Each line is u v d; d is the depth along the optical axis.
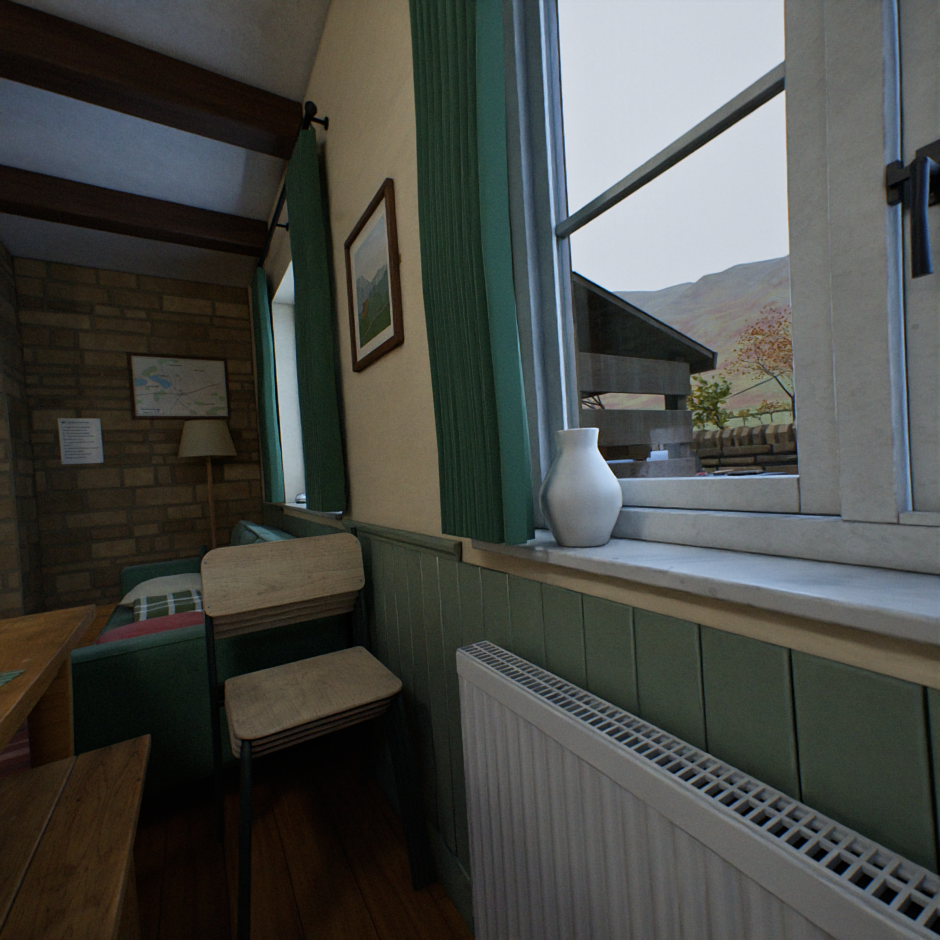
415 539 1.202
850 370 0.529
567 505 0.738
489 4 0.716
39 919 0.707
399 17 1.141
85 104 1.909
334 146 1.632
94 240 2.902
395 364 1.300
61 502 3.133
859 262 0.517
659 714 0.613
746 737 0.518
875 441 0.514
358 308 1.503
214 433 3.261
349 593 1.498
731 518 0.653
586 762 0.594
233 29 1.627
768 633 0.497
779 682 0.484
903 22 0.499
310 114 1.610
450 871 1.169
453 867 1.153
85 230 2.790
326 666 1.303
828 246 0.561
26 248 2.967
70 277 3.181
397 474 1.338
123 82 1.646
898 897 0.354
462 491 0.833
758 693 0.503
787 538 0.594
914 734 0.399
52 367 3.125
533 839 0.709
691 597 0.571
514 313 0.736
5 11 1.503
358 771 1.703
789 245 0.595
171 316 3.456
